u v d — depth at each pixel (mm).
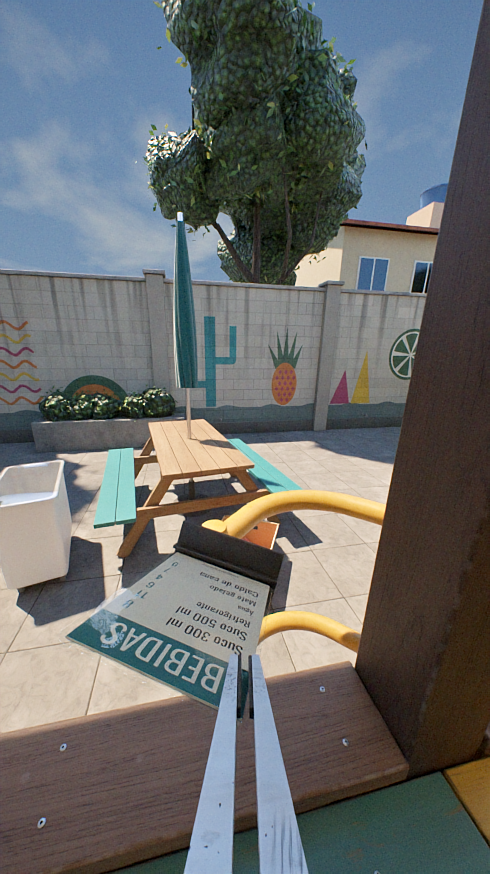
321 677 533
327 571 2208
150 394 4857
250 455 3338
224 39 4033
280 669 1518
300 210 6563
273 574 290
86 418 4816
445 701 397
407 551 406
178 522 2828
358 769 415
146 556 2350
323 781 403
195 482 3708
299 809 394
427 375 358
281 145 5053
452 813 409
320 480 3805
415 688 405
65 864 336
